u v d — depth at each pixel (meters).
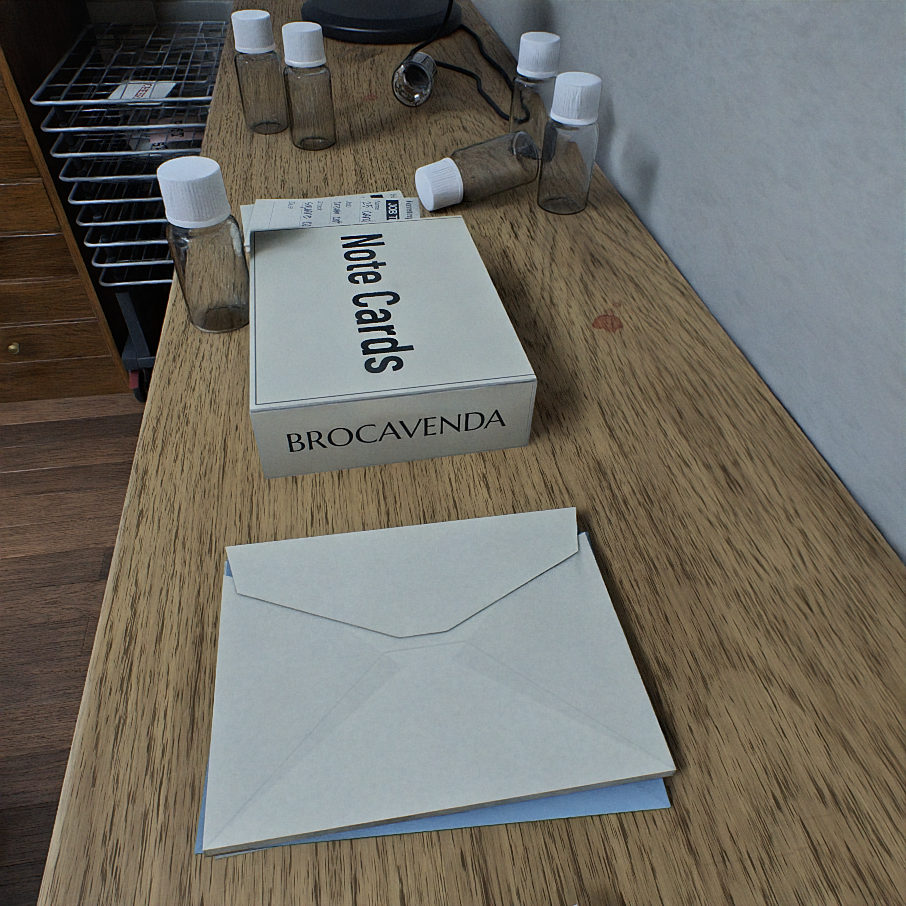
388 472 0.322
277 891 0.201
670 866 0.209
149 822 0.214
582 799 0.219
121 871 0.204
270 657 0.245
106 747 0.229
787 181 0.379
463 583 0.268
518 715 0.232
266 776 0.216
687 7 0.462
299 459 0.312
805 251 0.370
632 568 0.286
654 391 0.369
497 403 0.313
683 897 0.203
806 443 0.343
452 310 0.344
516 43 0.861
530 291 0.436
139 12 1.681
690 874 0.207
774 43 0.378
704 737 0.237
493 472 0.323
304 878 0.204
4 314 1.564
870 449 0.338
